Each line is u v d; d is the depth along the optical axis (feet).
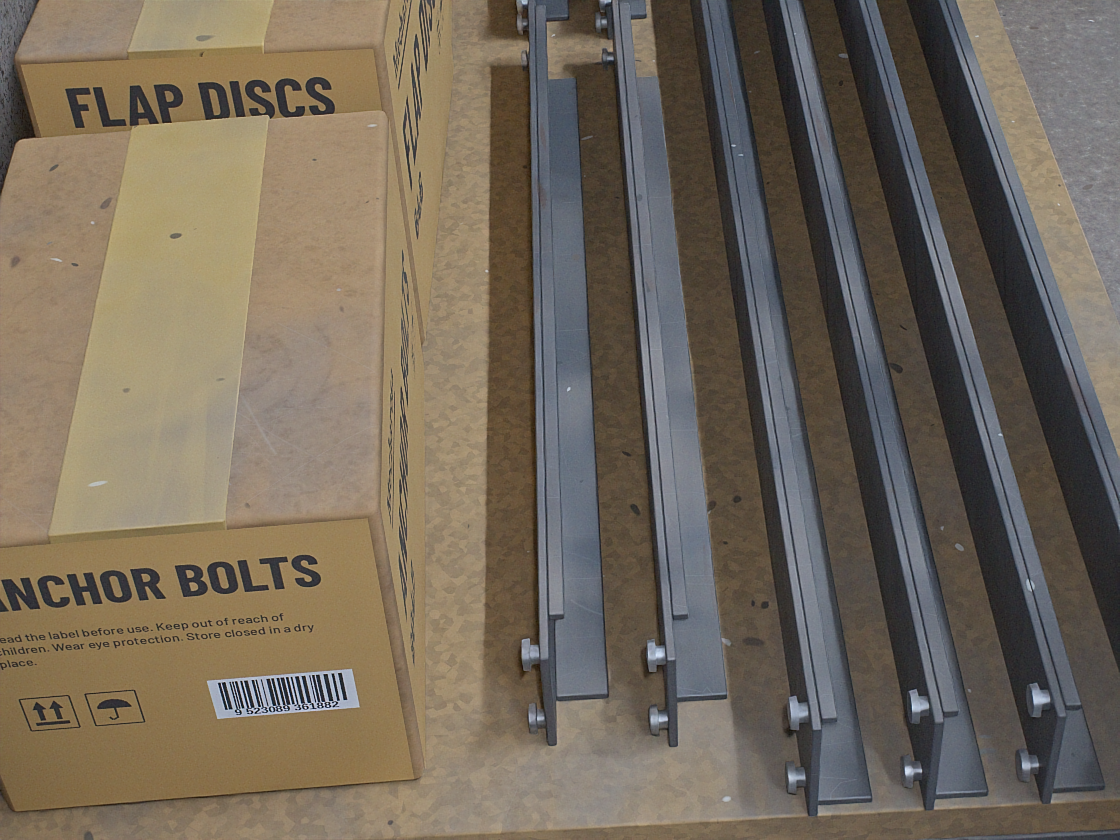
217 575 1.699
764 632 2.041
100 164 2.091
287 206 2.008
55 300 1.909
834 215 2.368
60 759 1.859
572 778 1.911
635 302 2.326
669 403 2.314
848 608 2.059
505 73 2.928
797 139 2.633
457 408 2.346
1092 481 2.030
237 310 1.876
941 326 2.241
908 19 2.975
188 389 1.790
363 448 1.715
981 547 2.076
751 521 2.168
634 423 2.305
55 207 2.033
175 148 2.103
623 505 2.200
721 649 2.014
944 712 1.774
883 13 2.993
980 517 2.072
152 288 1.912
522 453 2.277
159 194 2.037
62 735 1.835
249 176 2.052
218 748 1.861
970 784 1.864
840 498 2.187
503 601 2.098
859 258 2.508
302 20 2.170
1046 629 1.840
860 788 1.868
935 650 1.829
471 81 2.916
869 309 2.426
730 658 2.016
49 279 1.937
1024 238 2.308
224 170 2.064
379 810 1.896
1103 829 1.886
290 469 1.700
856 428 2.191
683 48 2.951
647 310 2.248
